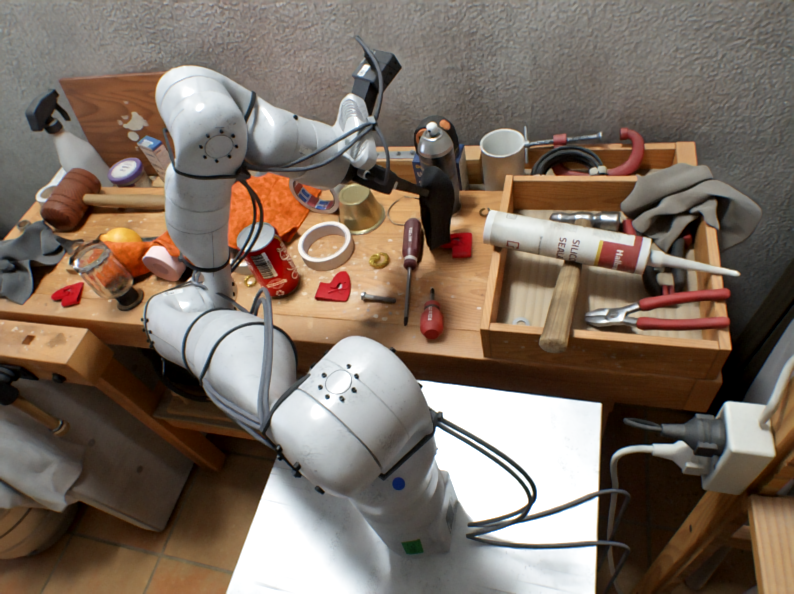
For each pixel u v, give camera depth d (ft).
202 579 4.974
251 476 5.485
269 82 3.579
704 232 2.448
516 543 1.983
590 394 2.562
